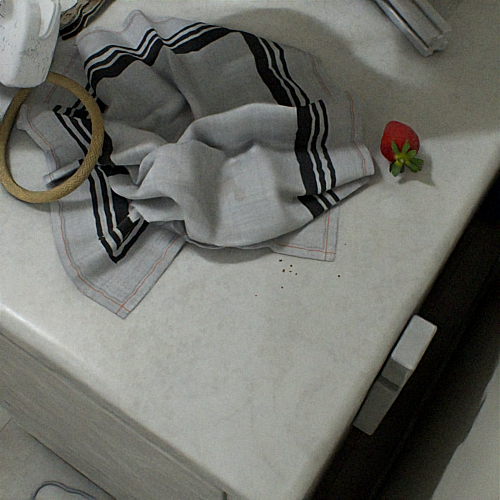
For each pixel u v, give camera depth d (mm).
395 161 660
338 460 1366
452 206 652
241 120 639
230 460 524
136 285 595
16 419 1252
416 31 752
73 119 641
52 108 653
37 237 617
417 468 895
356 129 681
